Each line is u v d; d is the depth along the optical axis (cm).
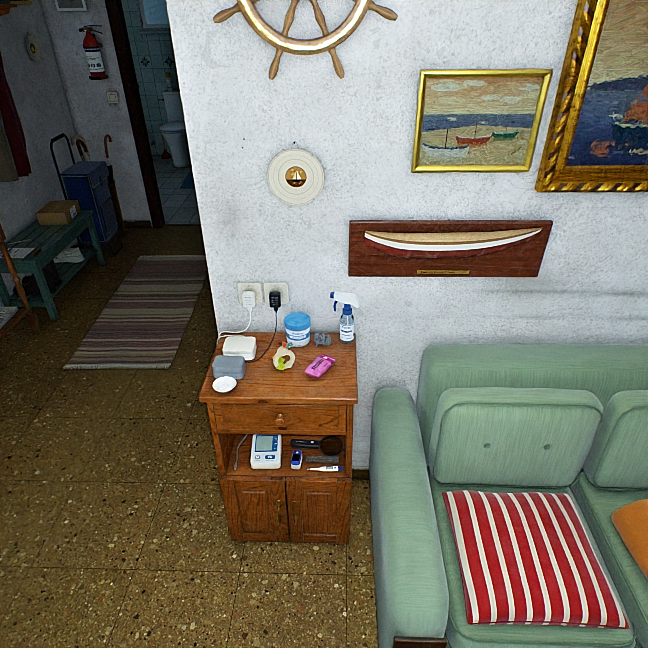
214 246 163.3
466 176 147.9
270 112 140.0
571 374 161.6
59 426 252.8
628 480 159.8
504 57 130.5
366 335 180.7
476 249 153.4
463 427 149.8
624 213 152.5
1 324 291.8
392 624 123.9
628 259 160.8
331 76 134.4
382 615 135.4
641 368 161.0
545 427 148.0
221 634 169.6
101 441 243.8
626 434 149.0
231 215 157.2
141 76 624.4
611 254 160.0
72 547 197.1
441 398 151.5
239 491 176.2
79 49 387.5
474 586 130.1
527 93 133.6
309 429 159.3
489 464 157.4
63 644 167.7
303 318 169.6
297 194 151.9
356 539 198.3
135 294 362.3
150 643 167.5
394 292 170.5
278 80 135.4
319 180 148.6
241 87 136.7
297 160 146.2
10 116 320.2
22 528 204.5
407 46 129.9
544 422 147.2
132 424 253.2
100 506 212.8
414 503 141.8
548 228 152.9
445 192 150.8
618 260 161.1
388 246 154.9
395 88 135.5
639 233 155.8
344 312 166.2
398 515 139.1
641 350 166.9
